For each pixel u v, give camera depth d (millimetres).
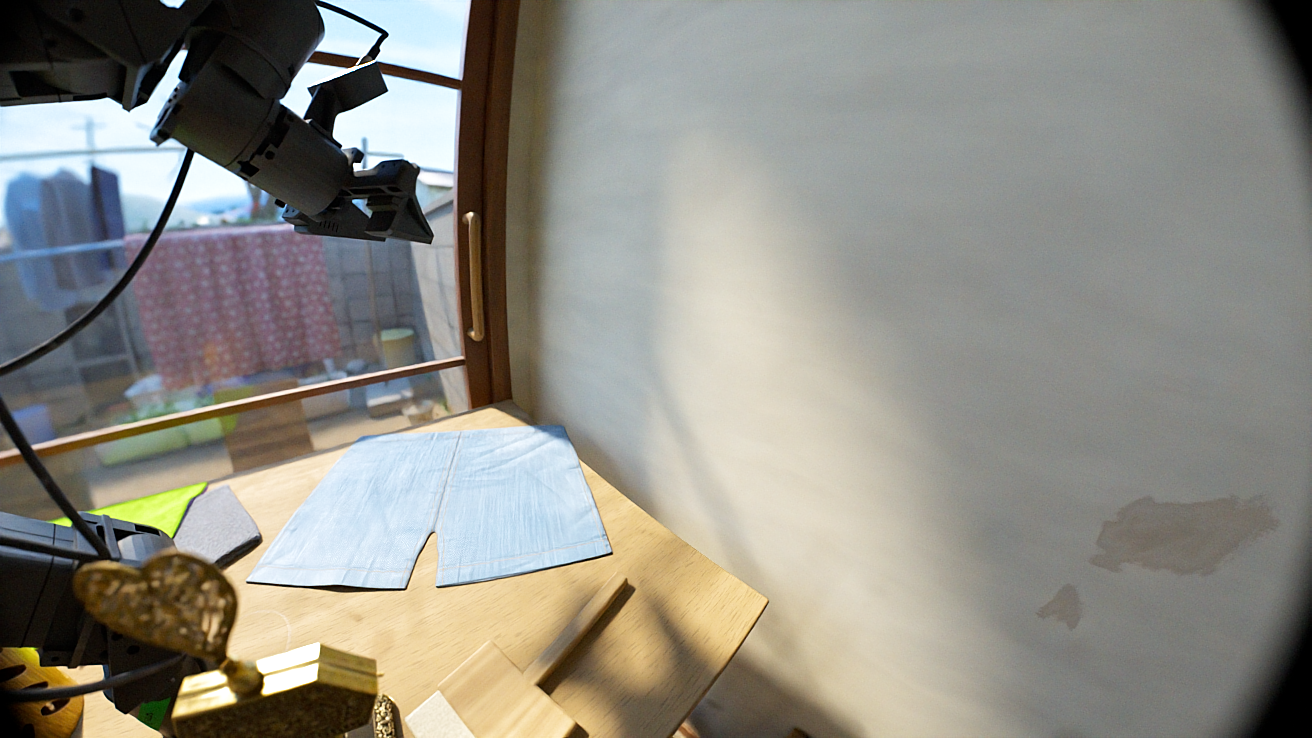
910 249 183
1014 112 116
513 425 500
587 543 297
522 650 191
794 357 261
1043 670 122
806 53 194
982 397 163
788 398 271
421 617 198
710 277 307
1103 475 108
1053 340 127
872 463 224
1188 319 70
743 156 256
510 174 494
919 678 195
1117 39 63
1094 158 92
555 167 459
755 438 302
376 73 169
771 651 322
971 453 170
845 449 240
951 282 168
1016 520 148
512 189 506
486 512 318
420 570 238
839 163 203
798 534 281
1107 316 103
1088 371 114
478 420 502
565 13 379
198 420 260
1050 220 118
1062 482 127
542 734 134
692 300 327
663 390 380
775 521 298
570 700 163
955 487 179
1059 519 127
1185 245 66
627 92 331
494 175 470
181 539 166
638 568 277
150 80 66
